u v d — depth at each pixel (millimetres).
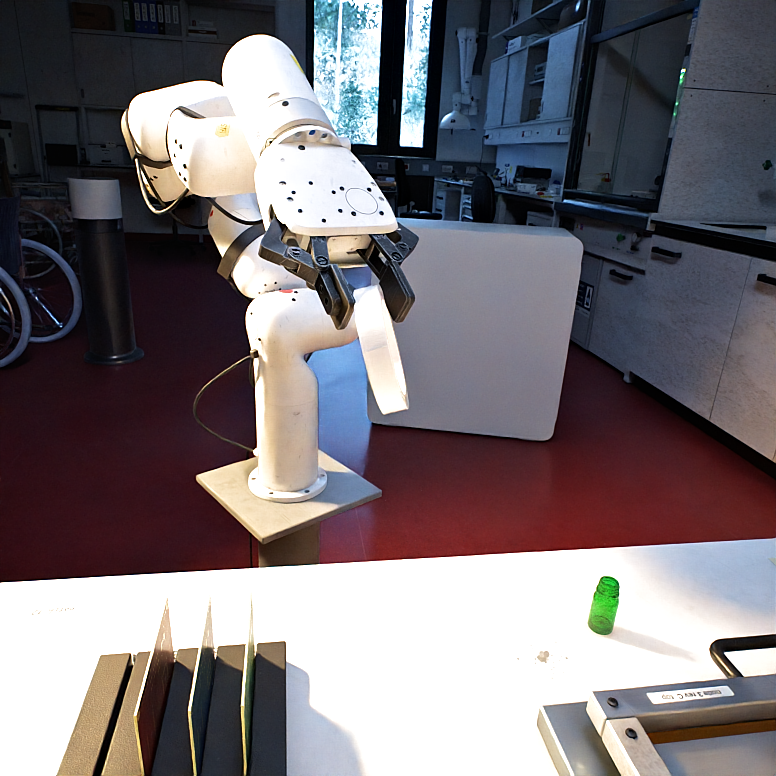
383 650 501
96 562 1743
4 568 1701
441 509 2091
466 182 6468
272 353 847
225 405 2853
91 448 2391
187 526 1929
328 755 411
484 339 2498
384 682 471
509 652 505
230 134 591
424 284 2454
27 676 461
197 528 1921
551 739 414
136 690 429
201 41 6624
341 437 2588
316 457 955
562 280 2368
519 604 561
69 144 7010
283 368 858
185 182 620
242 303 4762
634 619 549
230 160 593
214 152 584
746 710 404
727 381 2563
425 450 2509
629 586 592
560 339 2451
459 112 6908
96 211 3042
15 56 6695
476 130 7712
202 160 584
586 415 2941
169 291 5038
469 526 2002
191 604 541
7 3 6513
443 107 7553
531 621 541
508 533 1975
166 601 433
